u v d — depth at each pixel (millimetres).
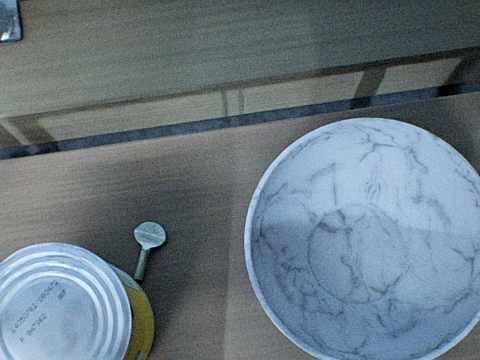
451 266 471
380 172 485
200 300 495
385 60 1090
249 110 1219
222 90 1105
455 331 434
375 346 458
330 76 1114
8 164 512
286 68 1088
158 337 492
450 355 488
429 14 1099
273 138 513
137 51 1095
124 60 1093
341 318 476
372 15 1100
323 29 1097
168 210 506
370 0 1104
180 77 1088
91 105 1087
